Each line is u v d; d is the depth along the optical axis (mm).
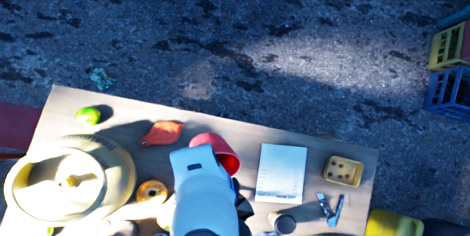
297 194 1069
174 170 507
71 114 975
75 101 981
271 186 1056
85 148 781
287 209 1066
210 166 507
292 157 1079
